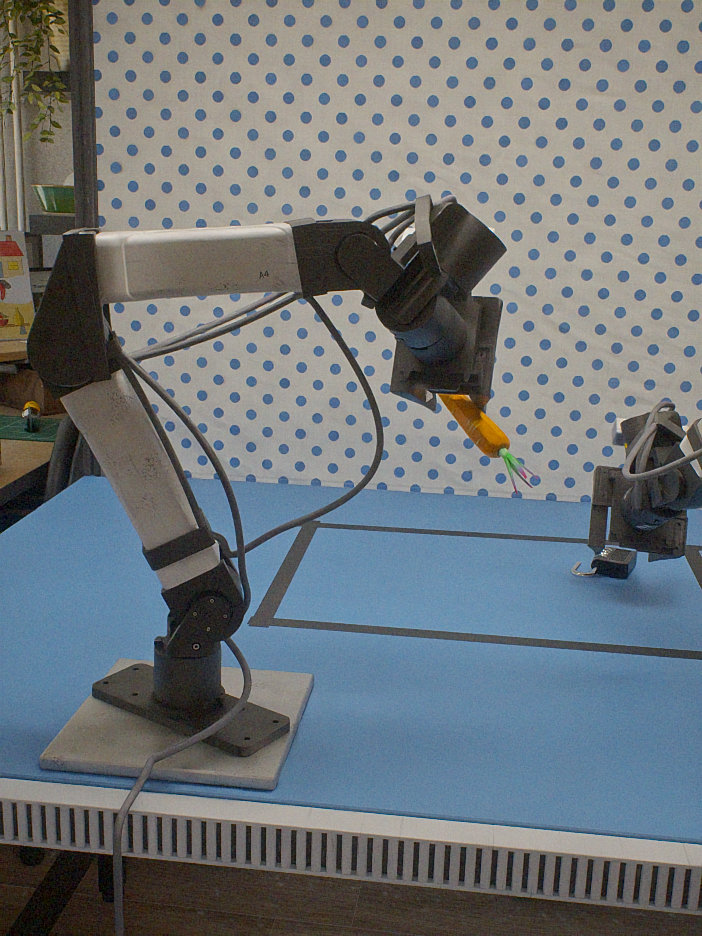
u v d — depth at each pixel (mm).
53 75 2798
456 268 932
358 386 1814
